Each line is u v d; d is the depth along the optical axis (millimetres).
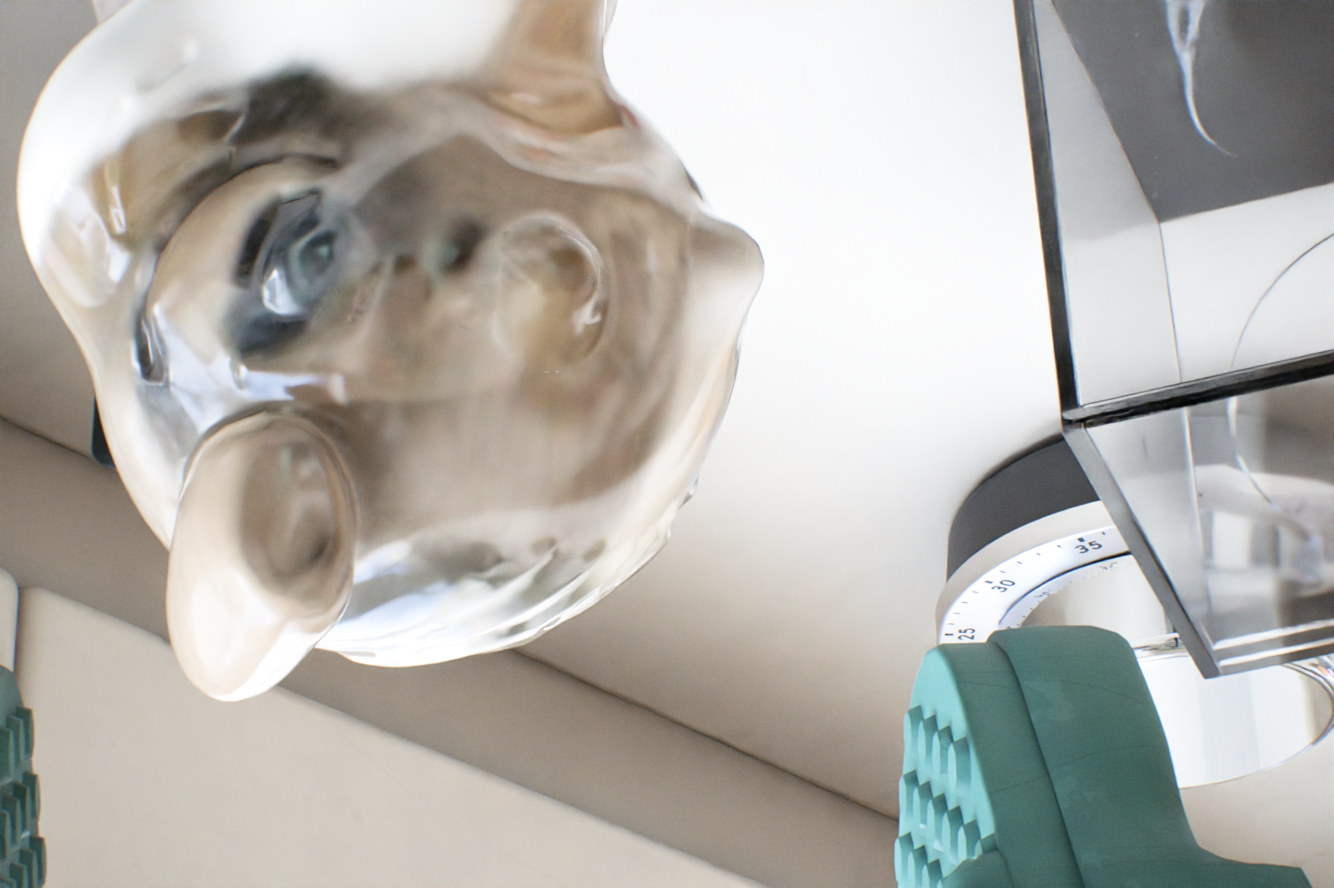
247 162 266
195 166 268
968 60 455
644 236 266
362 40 266
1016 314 514
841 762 659
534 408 260
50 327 508
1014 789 157
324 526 251
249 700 524
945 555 583
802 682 626
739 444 546
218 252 262
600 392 262
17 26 441
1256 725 553
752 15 445
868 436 545
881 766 661
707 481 557
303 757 528
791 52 453
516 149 264
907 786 177
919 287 506
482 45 266
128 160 269
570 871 568
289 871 516
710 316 270
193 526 256
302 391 258
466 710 600
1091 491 536
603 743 627
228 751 516
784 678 624
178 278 264
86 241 273
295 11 269
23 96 455
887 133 470
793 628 606
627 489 269
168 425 267
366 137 262
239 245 262
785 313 511
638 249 265
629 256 264
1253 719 551
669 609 598
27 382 522
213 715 516
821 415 539
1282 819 693
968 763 161
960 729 163
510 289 256
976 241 495
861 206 486
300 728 530
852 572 587
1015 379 531
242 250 262
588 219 262
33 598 497
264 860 513
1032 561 539
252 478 254
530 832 564
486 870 552
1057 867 151
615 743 630
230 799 512
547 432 261
